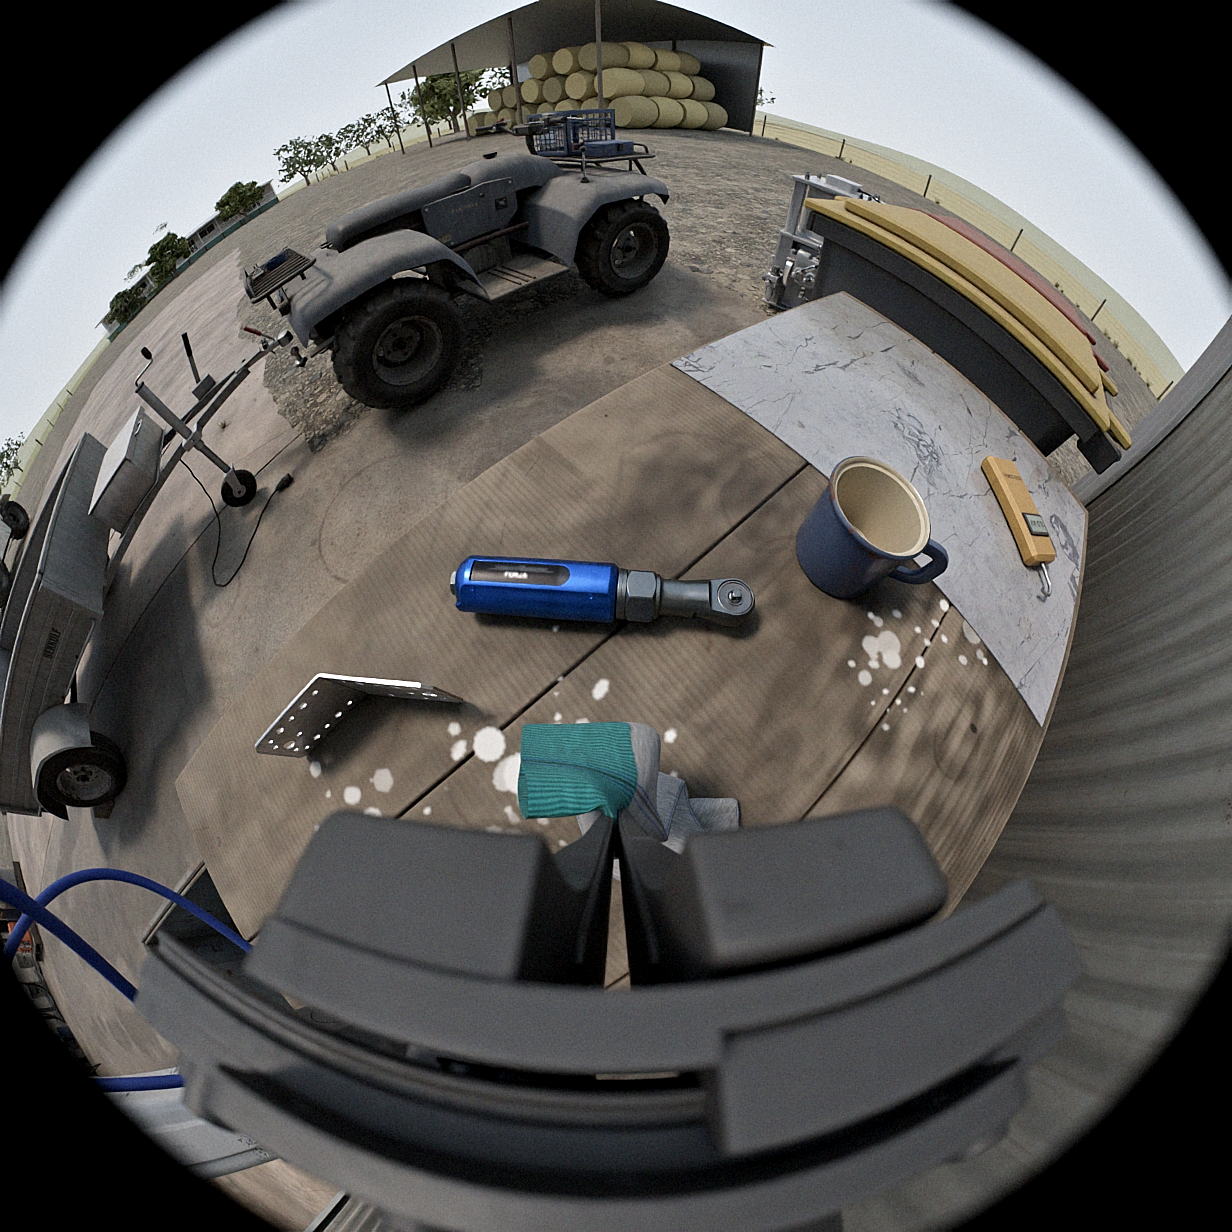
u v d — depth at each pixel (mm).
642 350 1655
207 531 1408
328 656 303
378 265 922
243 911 215
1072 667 487
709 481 353
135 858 811
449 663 301
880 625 307
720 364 410
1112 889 149
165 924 362
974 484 362
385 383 1337
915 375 429
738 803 266
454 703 291
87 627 670
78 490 649
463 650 305
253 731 278
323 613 317
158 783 974
